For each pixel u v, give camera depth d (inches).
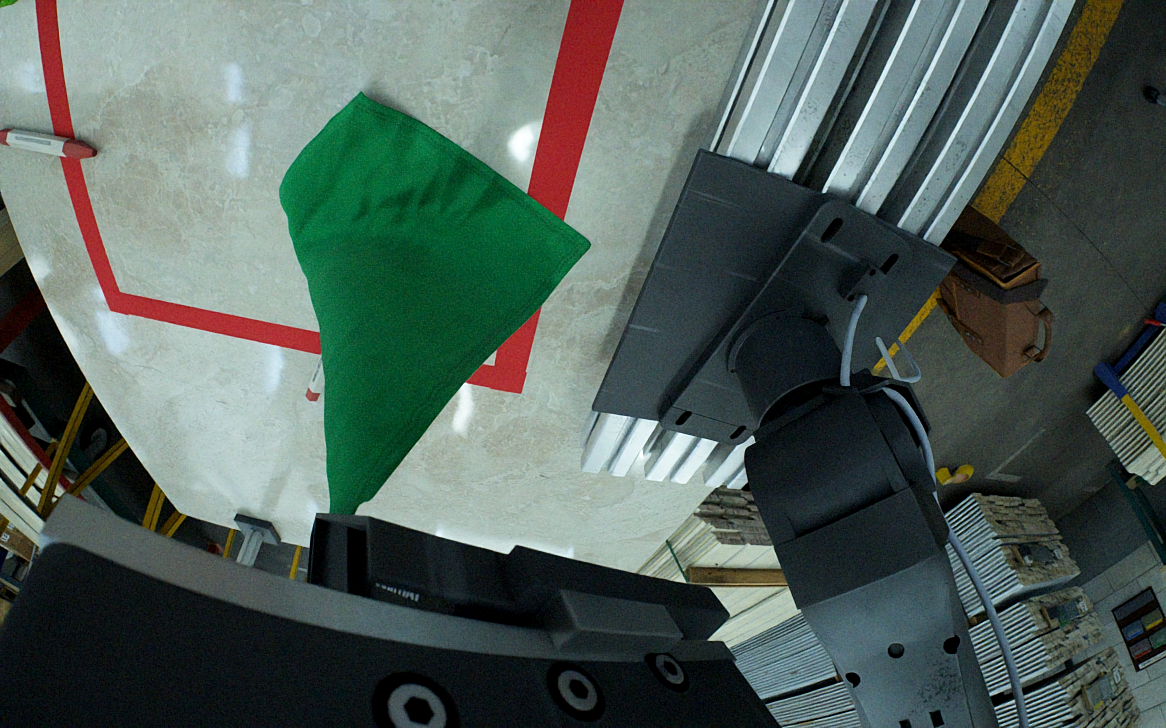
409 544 2.05
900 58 6.28
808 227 8.21
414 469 17.82
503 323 9.31
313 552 4.32
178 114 8.08
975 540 68.68
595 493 18.89
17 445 44.19
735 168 7.85
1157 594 60.78
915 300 9.76
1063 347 49.40
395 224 10.37
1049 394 56.91
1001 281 29.30
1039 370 52.83
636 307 10.14
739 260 9.22
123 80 7.19
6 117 6.78
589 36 7.74
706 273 9.46
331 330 7.35
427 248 10.44
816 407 7.97
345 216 10.02
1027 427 63.18
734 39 7.65
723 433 12.59
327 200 9.64
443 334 8.07
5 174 7.93
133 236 10.18
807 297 9.35
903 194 8.56
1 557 119.05
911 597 4.97
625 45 7.86
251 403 15.22
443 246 10.59
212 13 6.67
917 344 49.54
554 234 10.78
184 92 7.75
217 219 10.12
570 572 2.38
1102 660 46.05
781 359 8.75
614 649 2.19
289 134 8.82
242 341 13.10
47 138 7.33
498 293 10.26
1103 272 39.70
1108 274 39.80
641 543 22.43
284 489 19.54
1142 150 27.48
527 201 10.19
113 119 7.79
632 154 9.46
